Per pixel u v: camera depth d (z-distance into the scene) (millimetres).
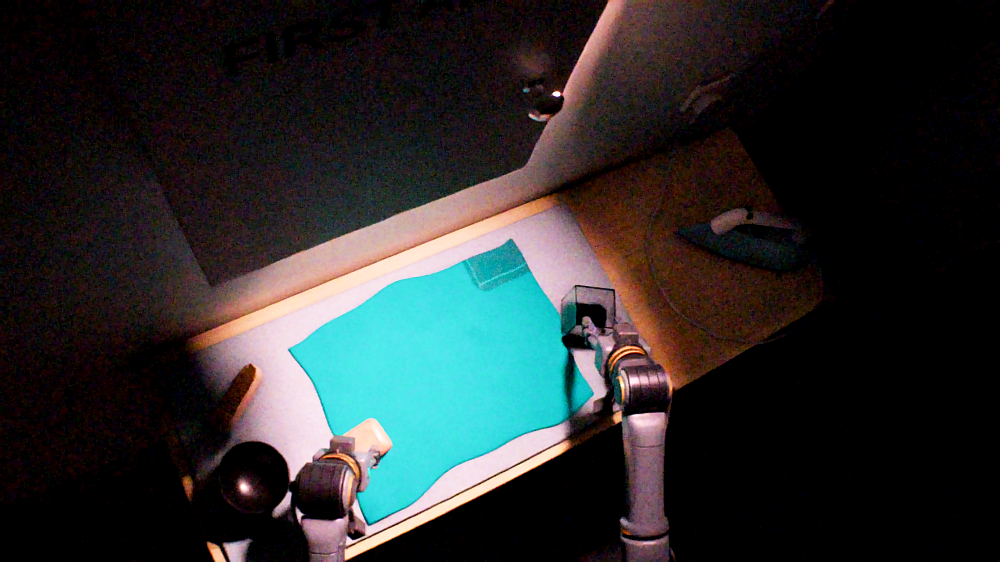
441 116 578
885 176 2585
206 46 365
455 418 1220
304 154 528
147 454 1794
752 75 1331
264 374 1186
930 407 2427
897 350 2483
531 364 1280
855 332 2472
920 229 2519
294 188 569
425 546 1950
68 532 1766
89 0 294
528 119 665
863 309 2515
